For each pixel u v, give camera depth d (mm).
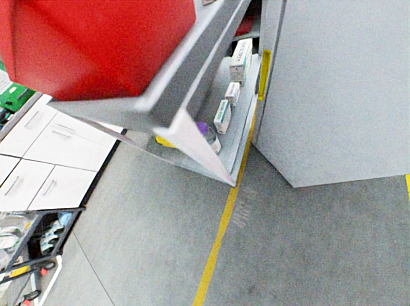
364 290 428
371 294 416
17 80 178
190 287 662
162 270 756
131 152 1400
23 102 805
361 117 198
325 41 179
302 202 653
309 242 568
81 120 339
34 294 987
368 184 568
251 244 657
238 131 458
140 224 964
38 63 95
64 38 59
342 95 206
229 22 130
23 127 778
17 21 52
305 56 223
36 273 1157
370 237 488
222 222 764
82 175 1198
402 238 445
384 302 393
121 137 471
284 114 393
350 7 133
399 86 137
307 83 255
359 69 164
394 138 171
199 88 103
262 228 673
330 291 465
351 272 465
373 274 437
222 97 564
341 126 242
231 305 565
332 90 217
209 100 587
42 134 875
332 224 562
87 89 132
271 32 250
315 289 486
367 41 139
